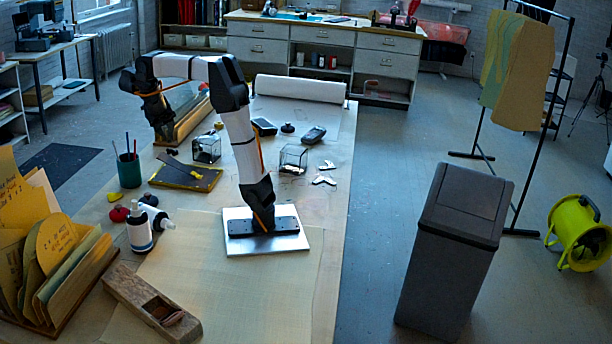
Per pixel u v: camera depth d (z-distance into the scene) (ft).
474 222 5.506
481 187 5.597
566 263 8.397
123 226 3.744
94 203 4.019
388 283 7.659
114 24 18.014
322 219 4.112
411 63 15.024
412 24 14.446
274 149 5.393
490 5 20.176
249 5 16.499
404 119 15.303
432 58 20.784
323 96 6.857
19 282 2.579
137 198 4.169
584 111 19.560
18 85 10.549
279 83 6.871
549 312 7.074
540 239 9.170
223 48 22.341
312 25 14.779
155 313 2.844
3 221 2.562
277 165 5.019
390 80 16.636
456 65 22.044
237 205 4.211
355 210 9.742
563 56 7.242
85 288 2.935
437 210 5.699
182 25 21.849
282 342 2.781
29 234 2.665
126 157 4.369
